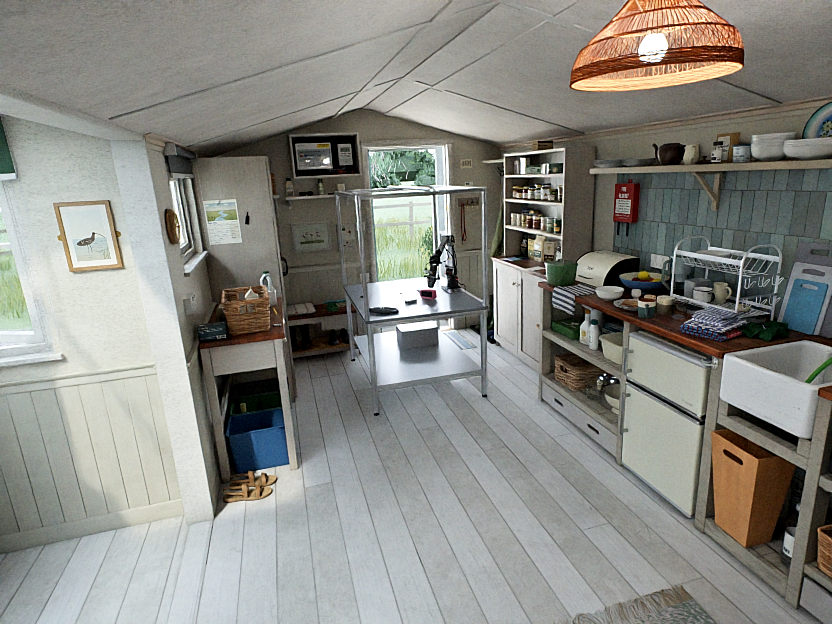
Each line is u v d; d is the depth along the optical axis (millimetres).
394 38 1907
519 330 4354
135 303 2355
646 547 2275
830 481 1752
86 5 796
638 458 2693
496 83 2958
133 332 2383
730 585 2059
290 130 4462
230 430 3034
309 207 4773
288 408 2904
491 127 4262
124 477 2529
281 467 3042
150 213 2183
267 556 2335
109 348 2372
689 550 2248
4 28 783
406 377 3690
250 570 2257
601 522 2444
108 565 2338
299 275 4895
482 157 5119
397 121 4803
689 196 2901
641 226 3302
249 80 1716
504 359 4566
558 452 3050
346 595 2096
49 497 2455
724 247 2714
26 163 2113
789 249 2377
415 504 2640
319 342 4938
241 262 3553
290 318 4579
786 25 1637
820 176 2210
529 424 3396
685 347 2380
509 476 2838
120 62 1115
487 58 2530
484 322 3683
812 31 1641
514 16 2002
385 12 1471
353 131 4716
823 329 2205
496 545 2327
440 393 3936
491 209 5283
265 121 3110
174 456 2469
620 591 2051
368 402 3845
